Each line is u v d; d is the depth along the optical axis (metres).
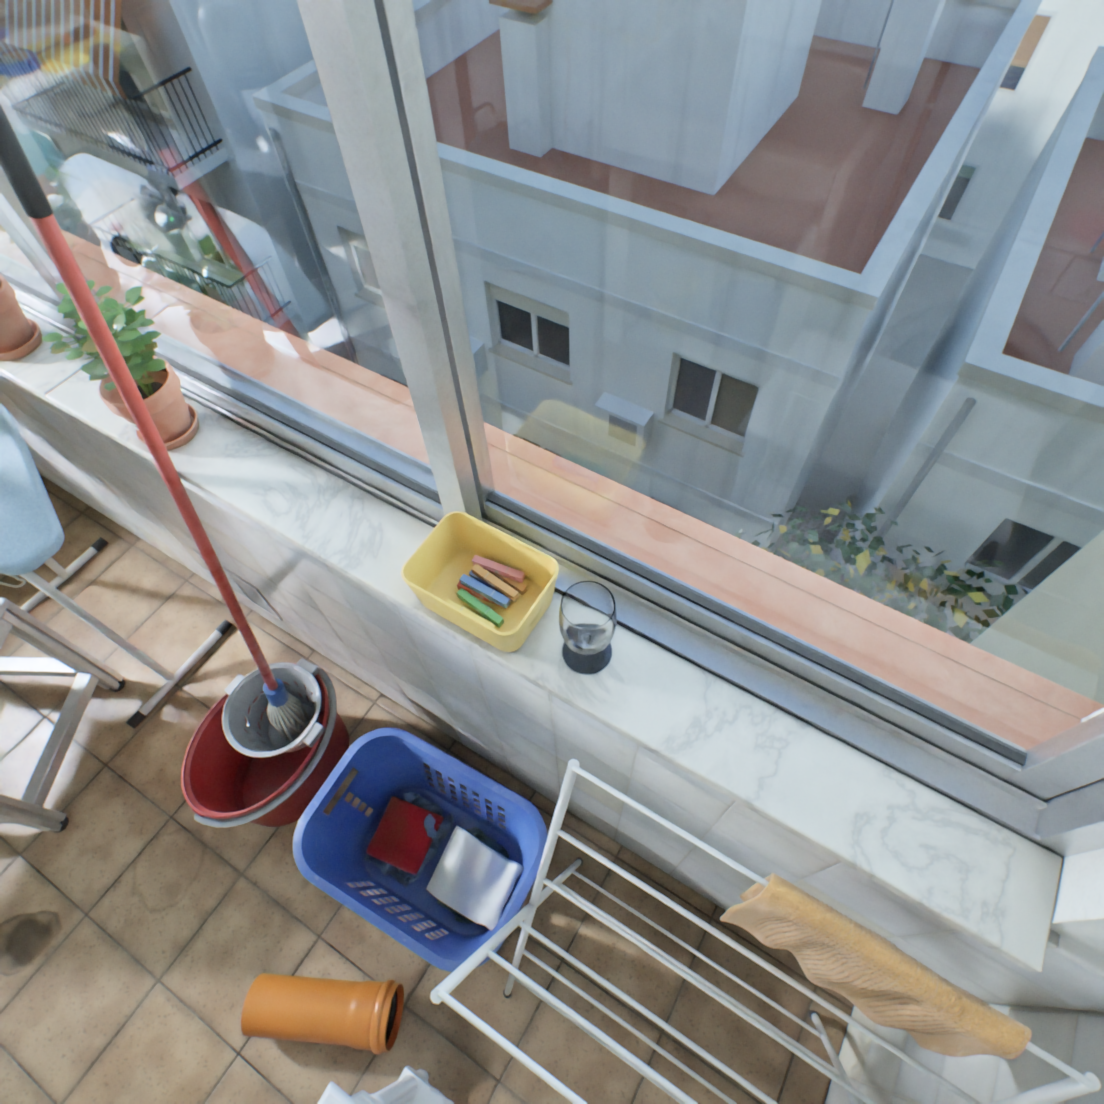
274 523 0.955
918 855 0.703
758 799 0.738
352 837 1.584
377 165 0.504
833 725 0.784
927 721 0.738
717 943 1.502
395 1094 1.132
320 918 1.549
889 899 0.880
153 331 0.923
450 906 1.502
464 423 0.787
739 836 1.031
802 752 0.764
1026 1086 0.834
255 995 1.381
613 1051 1.302
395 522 0.951
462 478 0.827
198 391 1.075
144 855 1.631
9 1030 1.452
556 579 0.826
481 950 0.834
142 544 2.124
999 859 0.700
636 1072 1.382
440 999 0.691
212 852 1.631
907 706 0.744
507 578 0.879
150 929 1.546
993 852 0.703
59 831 1.661
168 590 2.031
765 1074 1.376
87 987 1.489
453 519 0.872
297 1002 1.369
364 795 1.581
